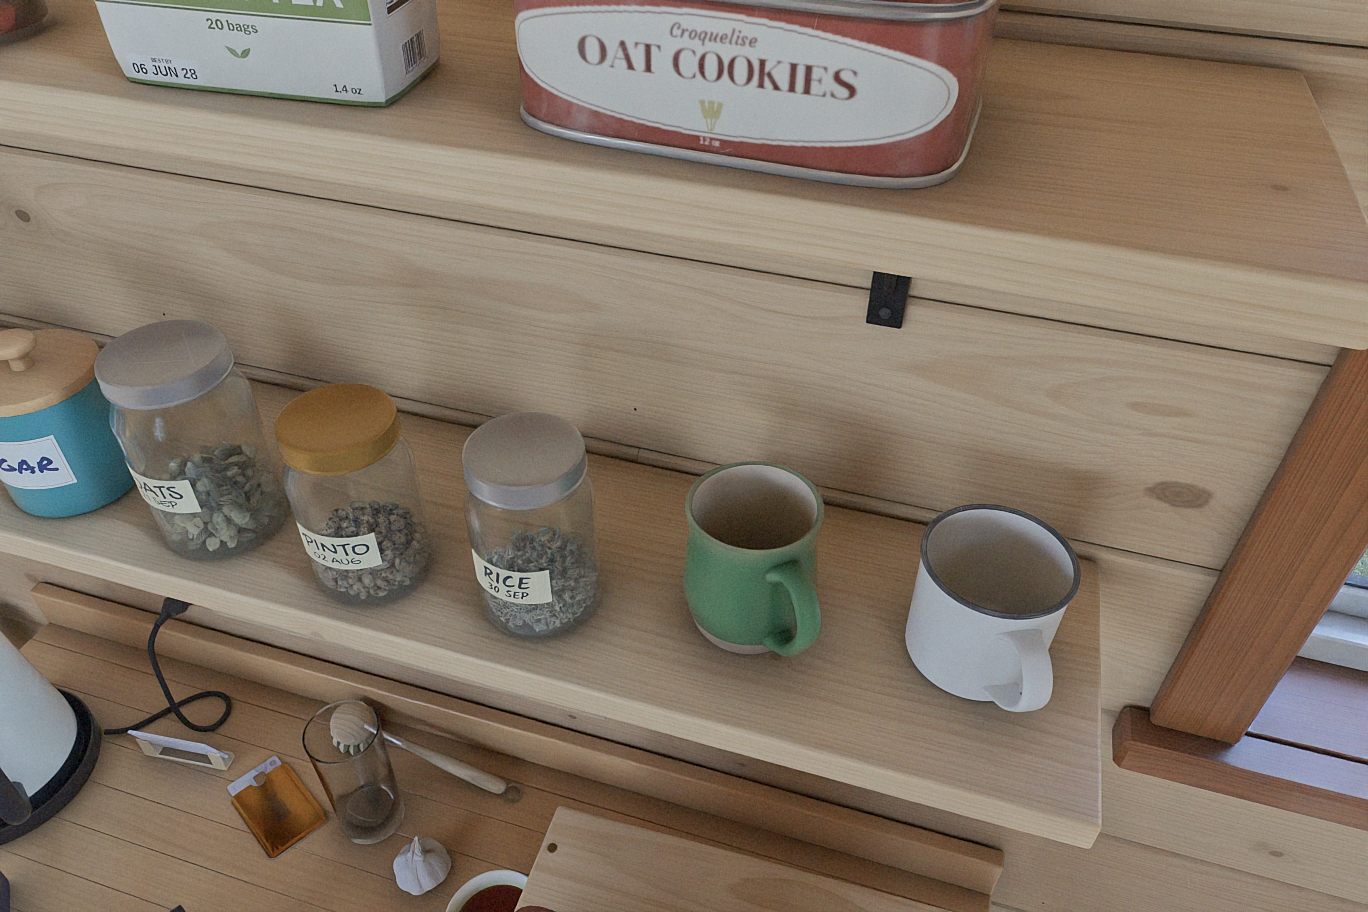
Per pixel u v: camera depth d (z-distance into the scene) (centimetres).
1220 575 65.2
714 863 77.0
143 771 103.5
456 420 78.1
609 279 65.3
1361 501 57.2
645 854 77.5
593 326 68.2
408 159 39.0
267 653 108.3
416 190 39.8
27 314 85.7
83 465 67.2
